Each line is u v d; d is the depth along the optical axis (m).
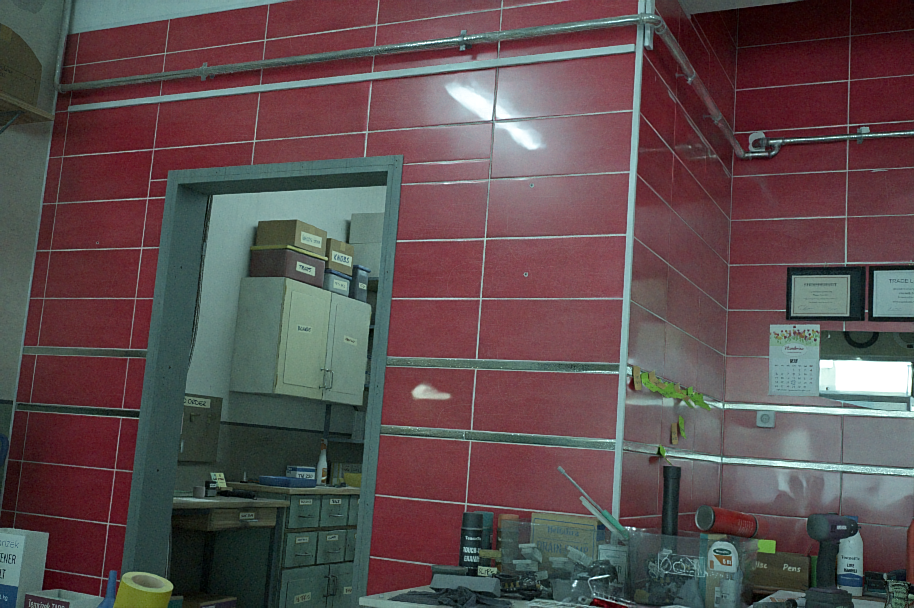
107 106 4.288
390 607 2.571
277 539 5.147
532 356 3.306
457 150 3.549
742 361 4.496
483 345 3.387
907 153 4.341
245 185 4.014
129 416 3.988
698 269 4.057
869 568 4.148
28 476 4.166
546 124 3.418
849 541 3.092
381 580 3.408
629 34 3.341
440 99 3.612
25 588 1.859
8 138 4.233
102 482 3.993
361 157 3.709
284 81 3.926
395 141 3.665
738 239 4.590
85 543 3.981
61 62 4.397
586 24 3.340
